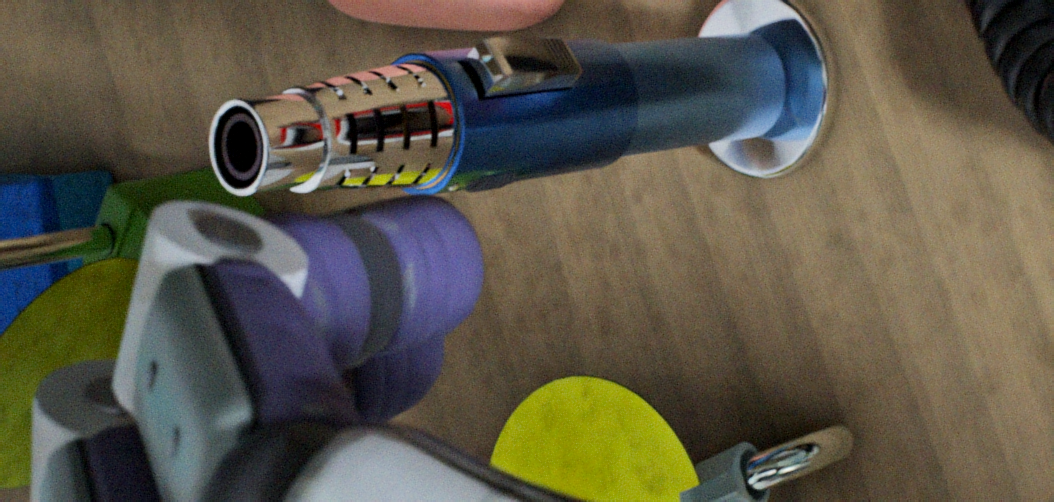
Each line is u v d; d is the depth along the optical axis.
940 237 0.418
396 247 0.206
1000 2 0.388
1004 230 0.410
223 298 0.175
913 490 0.427
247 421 0.160
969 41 0.410
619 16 0.460
